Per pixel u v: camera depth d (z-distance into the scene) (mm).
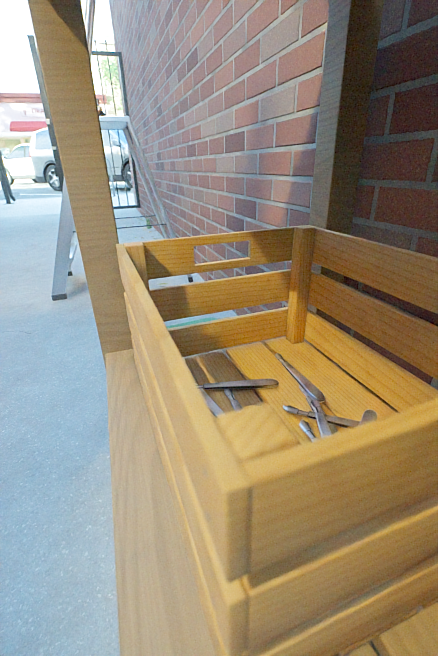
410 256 354
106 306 558
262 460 113
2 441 789
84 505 633
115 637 453
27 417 863
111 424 429
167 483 347
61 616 476
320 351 578
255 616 146
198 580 219
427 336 352
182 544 291
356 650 224
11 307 1561
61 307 1543
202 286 499
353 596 177
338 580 161
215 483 112
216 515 120
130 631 237
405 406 397
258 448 115
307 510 123
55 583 514
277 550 128
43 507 632
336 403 435
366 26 501
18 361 1118
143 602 253
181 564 276
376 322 417
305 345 575
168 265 467
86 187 476
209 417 133
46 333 1303
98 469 708
